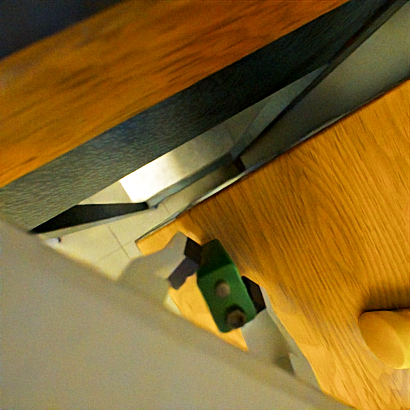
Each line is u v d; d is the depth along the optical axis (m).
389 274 0.129
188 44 0.061
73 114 0.062
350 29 0.164
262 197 0.114
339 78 0.275
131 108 0.076
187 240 0.079
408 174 0.126
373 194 0.124
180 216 0.110
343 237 0.123
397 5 0.159
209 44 0.067
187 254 0.071
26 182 0.109
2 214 0.129
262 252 0.116
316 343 0.124
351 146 0.120
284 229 0.117
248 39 0.076
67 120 0.063
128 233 0.894
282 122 0.445
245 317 0.065
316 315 0.123
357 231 0.124
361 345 0.129
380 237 0.126
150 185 0.701
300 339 0.123
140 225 0.898
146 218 0.900
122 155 0.147
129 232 0.894
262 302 0.082
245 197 0.113
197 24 0.056
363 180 0.122
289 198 0.116
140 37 0.050
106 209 0.388
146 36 0.051
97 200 0.868
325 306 0.124
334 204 0.120
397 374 0.134
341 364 0.128
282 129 0.459
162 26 0.051
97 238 0.877
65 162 0.112
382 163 0.123
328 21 0.129
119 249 0.892
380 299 0.129
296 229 0.118
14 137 0.058
